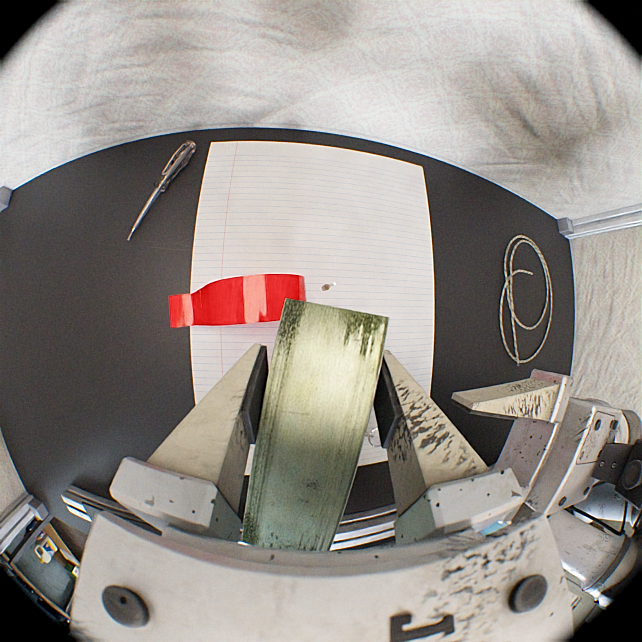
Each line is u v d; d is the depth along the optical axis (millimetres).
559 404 78
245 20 92
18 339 174
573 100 89
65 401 202
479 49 97
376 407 85
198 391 251
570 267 421
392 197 299
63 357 205
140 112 174
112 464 218
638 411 176
